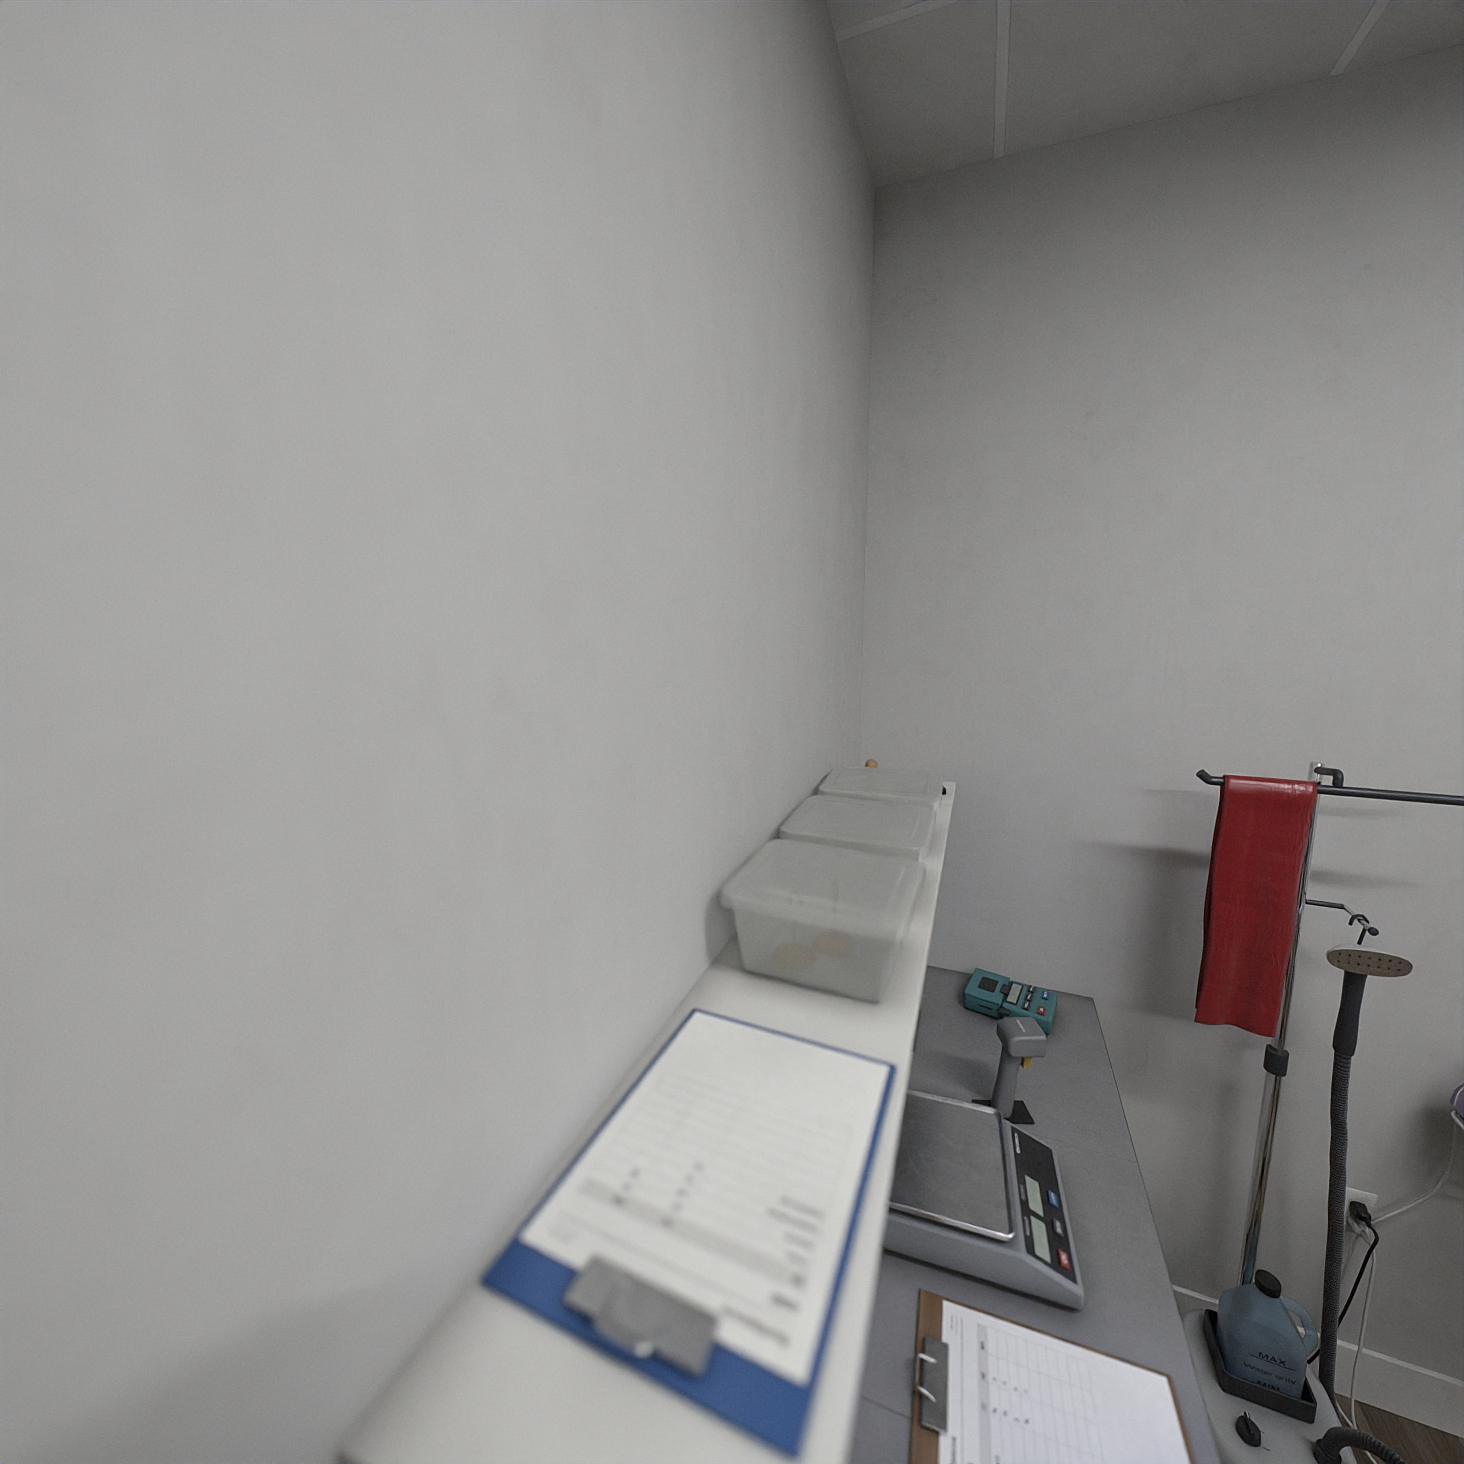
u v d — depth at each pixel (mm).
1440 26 1121
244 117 269
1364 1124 1446
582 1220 465
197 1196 274
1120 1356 846
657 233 593
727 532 789
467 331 388
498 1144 452
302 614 303
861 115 1320
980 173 1462
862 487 1595
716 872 813
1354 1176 1467
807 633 1171
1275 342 1311
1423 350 1231
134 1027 250
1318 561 1335
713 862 802
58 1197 231
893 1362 840
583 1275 422
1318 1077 1466
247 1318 296
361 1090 346
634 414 571
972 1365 832
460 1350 389
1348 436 1290
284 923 302
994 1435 761
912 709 1692
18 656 214
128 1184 251
